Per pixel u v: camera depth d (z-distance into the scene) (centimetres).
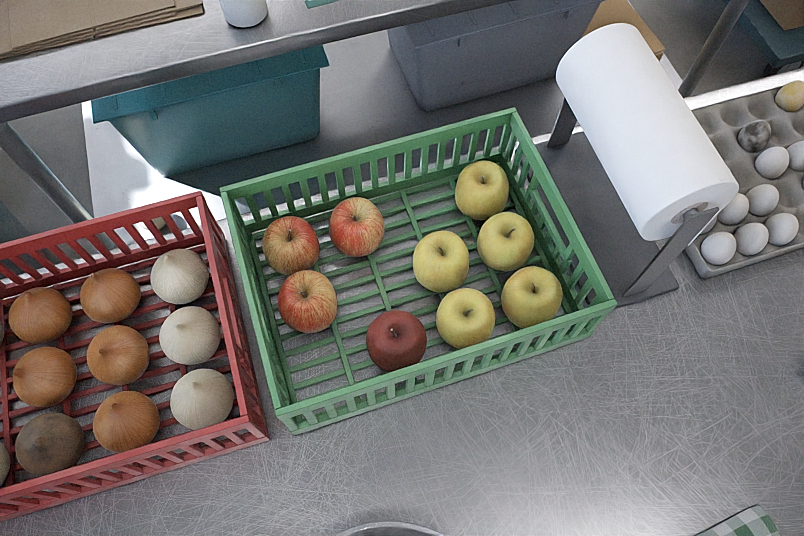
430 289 80.8
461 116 175.9
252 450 74.5
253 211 82.1
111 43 107.9
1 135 113.3
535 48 164.6
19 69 105.5
